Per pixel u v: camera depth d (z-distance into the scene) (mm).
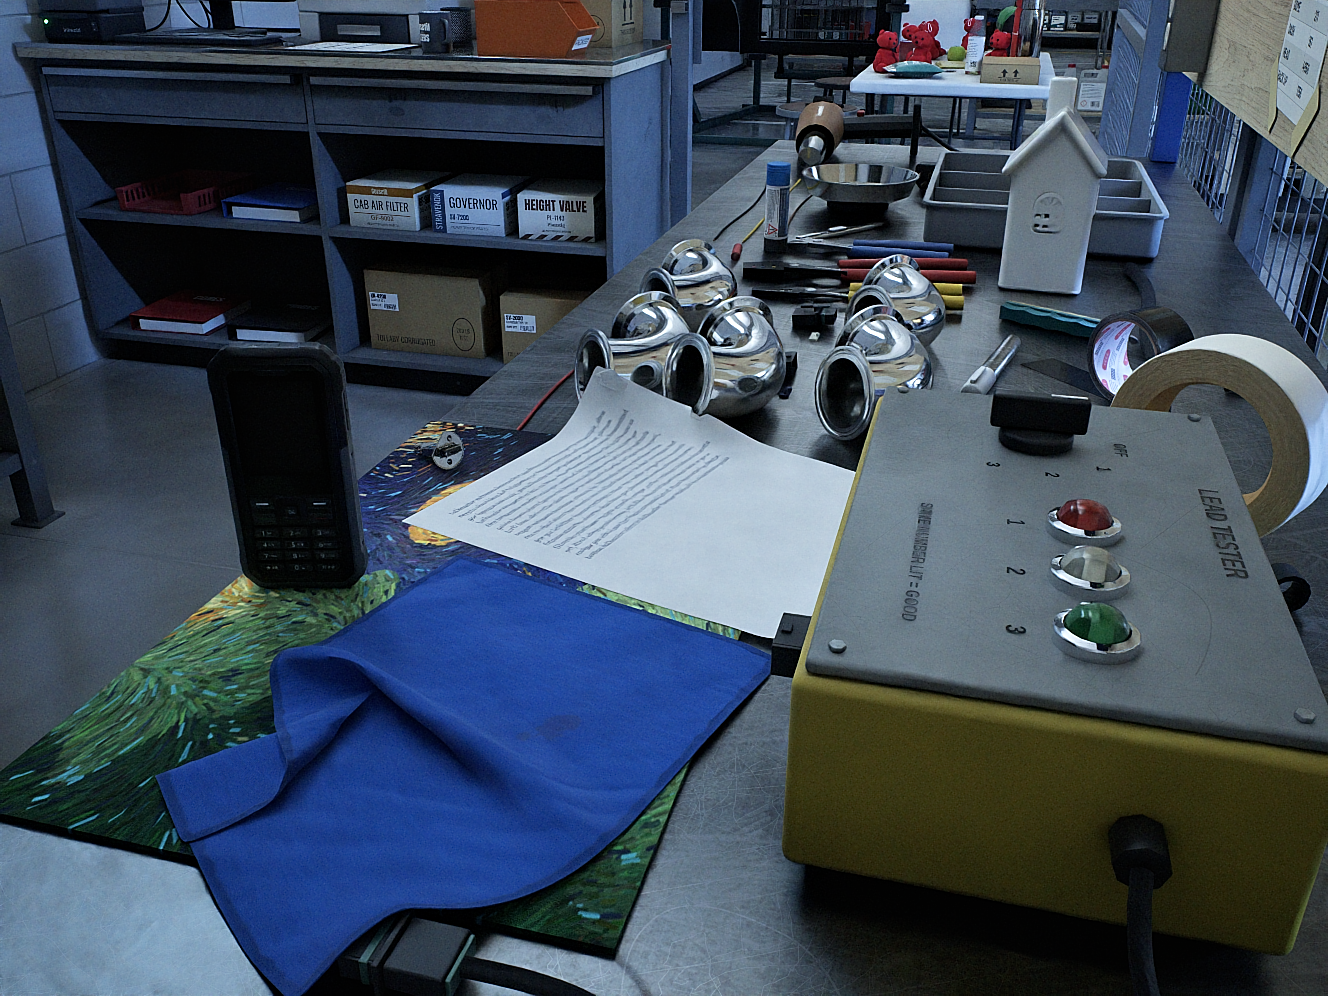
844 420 803
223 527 2633
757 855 432
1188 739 354
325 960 368
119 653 2168
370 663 533
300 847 428
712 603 588
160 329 3582
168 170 3797
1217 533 462
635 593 597
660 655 544
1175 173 1715
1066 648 383
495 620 572
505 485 715
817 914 406
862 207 1452
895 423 567
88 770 469
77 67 3202
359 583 606
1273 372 599
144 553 2520
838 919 404
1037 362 939
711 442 769
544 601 588
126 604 2327
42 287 3416
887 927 400
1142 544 454
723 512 682
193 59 3074
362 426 3183
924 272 1142
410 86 2961
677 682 525
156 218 3363
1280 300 4350
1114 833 367
